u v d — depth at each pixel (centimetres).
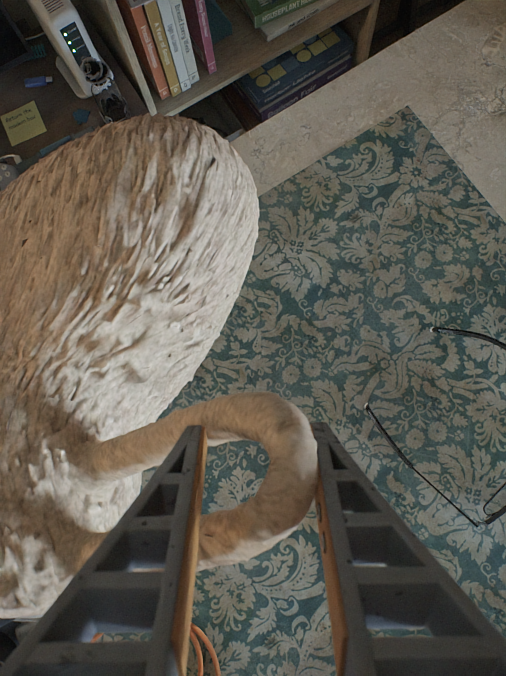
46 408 17.8
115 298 17.3
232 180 19.0
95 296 17.1
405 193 55.4
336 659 9.5
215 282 18.8
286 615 47.2
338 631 9.2
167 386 20.5
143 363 18.7
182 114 151.5
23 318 17.7
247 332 53.2
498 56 58.3
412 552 10.2
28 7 109.7
